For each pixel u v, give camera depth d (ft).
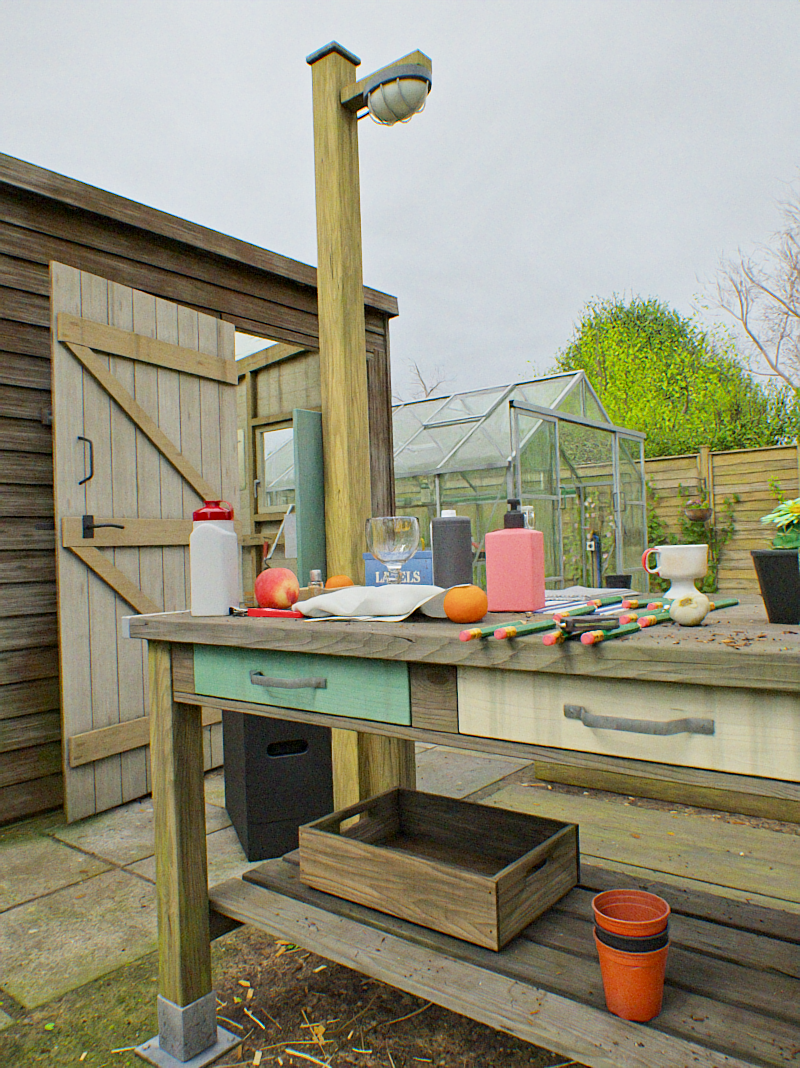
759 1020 3.316
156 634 4.409
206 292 10.970
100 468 8.969
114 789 8.961
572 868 4.627
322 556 6.516
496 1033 4.635
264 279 11.867
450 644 3.133
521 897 4.142
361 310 6.577
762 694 2.482
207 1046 4.553
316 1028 4.736
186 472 10.119
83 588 8.696
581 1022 3.363
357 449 6.471
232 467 11.029
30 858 7.594
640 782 8.819
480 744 3.167
